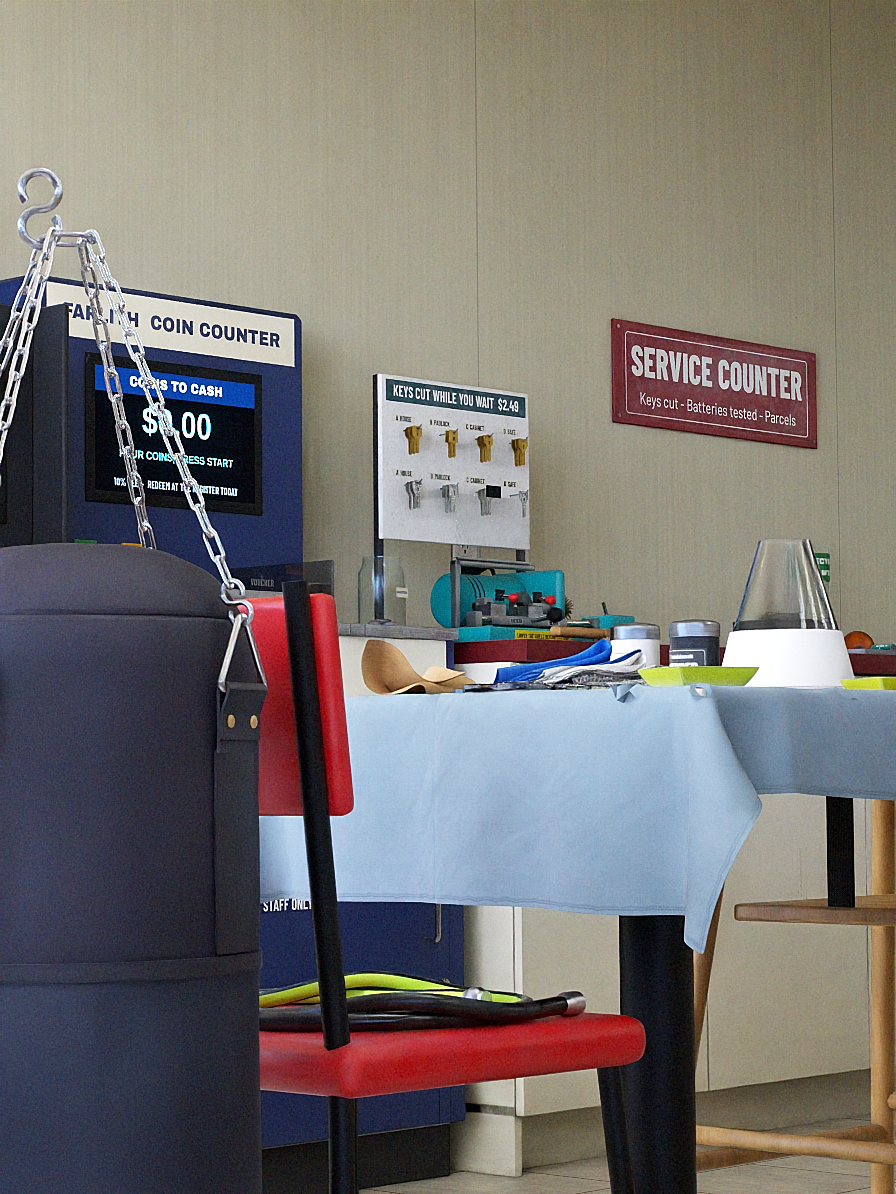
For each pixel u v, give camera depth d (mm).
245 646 2202
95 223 4943
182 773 2120
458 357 5606
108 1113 2073
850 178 6621
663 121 6119
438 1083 2382
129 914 2089
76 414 4683
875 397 6650
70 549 2158
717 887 2421
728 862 2421
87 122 4942
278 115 5279
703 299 6190
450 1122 4729
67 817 2080
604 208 5959
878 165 6708
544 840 2612
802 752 2584
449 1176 4741
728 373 6227
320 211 5347
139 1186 2079
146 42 5050
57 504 4330
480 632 4919
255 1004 2196
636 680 2922
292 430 5041
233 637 2157
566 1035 2500
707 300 6201
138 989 2089
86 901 2079
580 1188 4589
